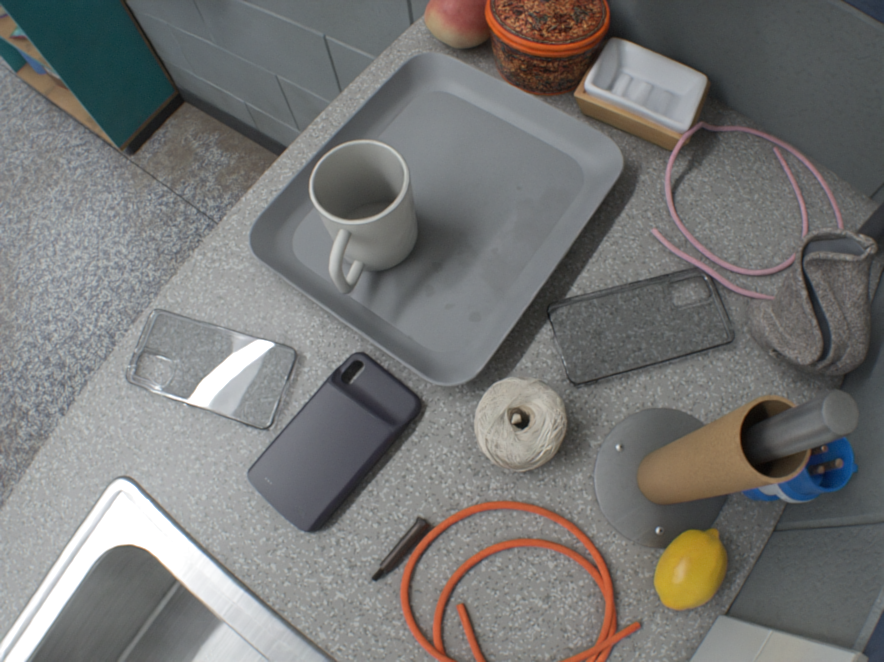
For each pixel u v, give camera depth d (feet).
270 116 4.897
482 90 1.952
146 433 1.674
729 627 1.280
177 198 5.533
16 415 4.884
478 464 1.588
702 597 1.287
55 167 5.852
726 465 0.963
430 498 1.565
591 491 1.542
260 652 1.443
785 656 0.964
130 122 5.473
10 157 6.001
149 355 1.758
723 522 1.482
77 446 1.672
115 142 5.452
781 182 1.821
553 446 1.457
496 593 1.470
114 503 1.598
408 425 1.636
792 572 1.218
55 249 5.468
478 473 1.579
